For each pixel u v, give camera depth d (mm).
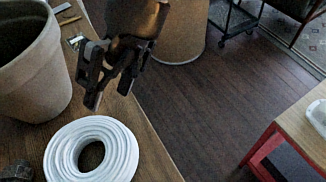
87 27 682
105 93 506
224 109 1478
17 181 354
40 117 433
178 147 1333
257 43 1872
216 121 1426
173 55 1703
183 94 1586
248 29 1832
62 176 335
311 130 709
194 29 1535
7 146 436
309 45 1811
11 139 446
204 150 1308
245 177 1190
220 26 1787
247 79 1628
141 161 398
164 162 394
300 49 1786
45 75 362
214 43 1913
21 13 426
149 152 408
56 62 385
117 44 233
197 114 1470
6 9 415
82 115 472
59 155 361
